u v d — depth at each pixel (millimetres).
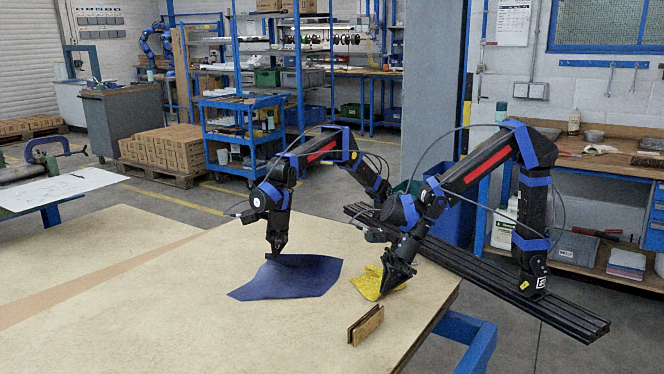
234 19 4931
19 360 1038
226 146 5151
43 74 7950
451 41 3411
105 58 8839
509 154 1034
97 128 5473
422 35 3521
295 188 4737
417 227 1059
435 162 3749
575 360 2268
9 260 1929
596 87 2909
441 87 3550
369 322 1089
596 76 2892
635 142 2794
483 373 1303
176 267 1423
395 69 6396
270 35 5437
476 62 3276
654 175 2283
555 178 3194
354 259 1446
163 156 4946
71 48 7307
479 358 1233
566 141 2855
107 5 8707
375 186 1546
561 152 2625
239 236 1622
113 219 2318
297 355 1033
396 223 1051
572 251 2717
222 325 1143
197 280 1348
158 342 1087
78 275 1798
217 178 4904
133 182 5045
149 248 2004
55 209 2488
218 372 988
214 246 1552
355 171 1453
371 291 1240
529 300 1158
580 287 2879
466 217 3258
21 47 7619
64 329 1142
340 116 7260
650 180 2346
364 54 7131
